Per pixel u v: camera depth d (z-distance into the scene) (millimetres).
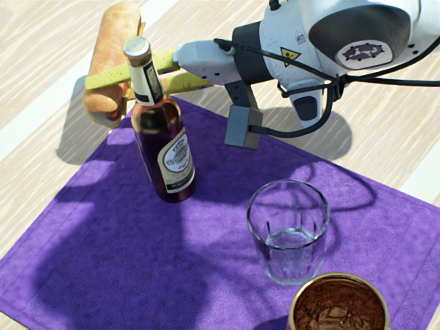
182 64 761
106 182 883
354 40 638
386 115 897
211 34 1012
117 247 829
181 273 801
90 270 816
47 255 834
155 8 1054
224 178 866
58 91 983
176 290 790
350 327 734
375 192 831
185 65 762
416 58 706
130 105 954
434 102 900
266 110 923
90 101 824
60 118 955
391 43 647
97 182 884
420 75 927
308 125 803
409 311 746
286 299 769
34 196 888
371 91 921
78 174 895
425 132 876
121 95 832
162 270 806
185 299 783
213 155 888
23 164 919
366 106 908
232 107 776
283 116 915
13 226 867
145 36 1024
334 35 640
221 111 931
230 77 827
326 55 673
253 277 788
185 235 828
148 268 809
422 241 789
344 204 827
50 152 925
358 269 779
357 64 689
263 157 877
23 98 983
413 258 779
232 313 767
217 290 784
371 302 701
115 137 921
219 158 884
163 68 769
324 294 717
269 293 775
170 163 786
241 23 1017
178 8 1049
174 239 827
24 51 1035
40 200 884
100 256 825
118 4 880
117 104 824
